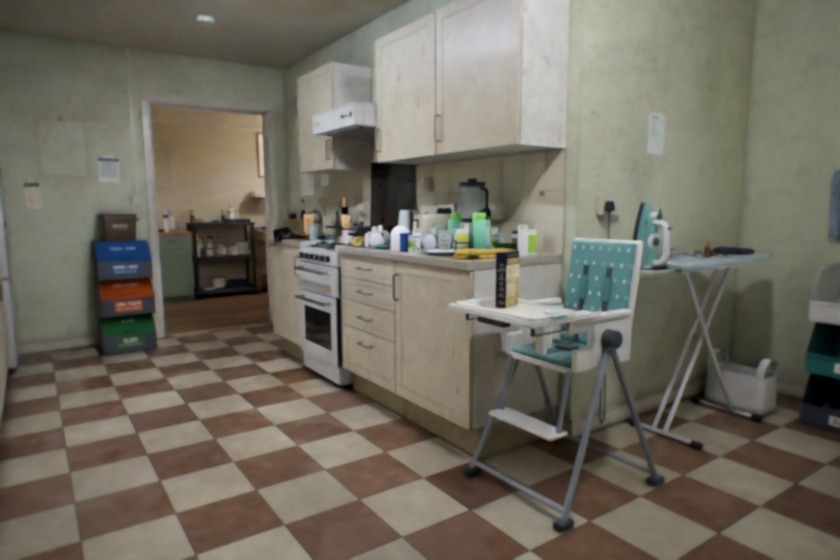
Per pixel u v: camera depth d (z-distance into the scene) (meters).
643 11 2.720
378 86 3.332
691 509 2.089
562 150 2.627
